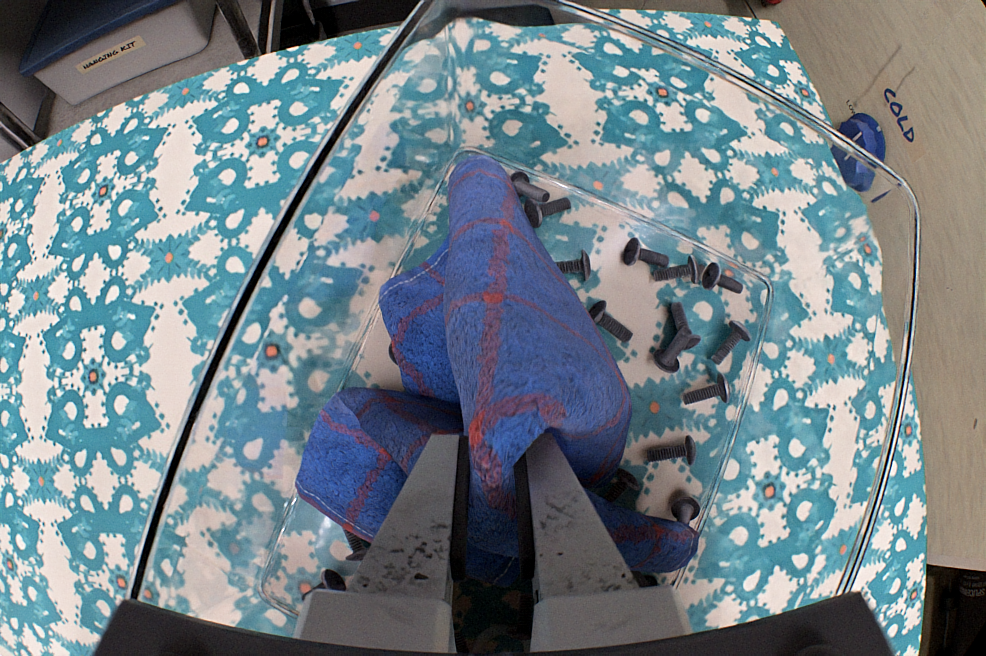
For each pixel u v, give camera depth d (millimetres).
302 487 199
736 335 229
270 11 578
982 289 241
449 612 58
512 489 95
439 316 214
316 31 954
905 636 204
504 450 85
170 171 267
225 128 274
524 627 197
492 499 86
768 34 305
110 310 247
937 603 405
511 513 97
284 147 271
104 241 257
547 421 93
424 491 83
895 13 255
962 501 259
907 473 232
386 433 137
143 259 254
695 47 296
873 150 329
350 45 289
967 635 335
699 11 558
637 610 55
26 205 263
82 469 225
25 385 234
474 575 194
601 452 141
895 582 215
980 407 247
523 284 139
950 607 390
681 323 231
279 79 282
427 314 212
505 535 99
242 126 274
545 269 162
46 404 232
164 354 242
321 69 284
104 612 205
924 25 229
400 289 219
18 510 214
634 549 123
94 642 198
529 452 94
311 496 199
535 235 184
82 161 270
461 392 110
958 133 235
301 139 272
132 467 227
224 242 257
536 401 91
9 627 191
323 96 279
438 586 63
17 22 467
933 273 296
